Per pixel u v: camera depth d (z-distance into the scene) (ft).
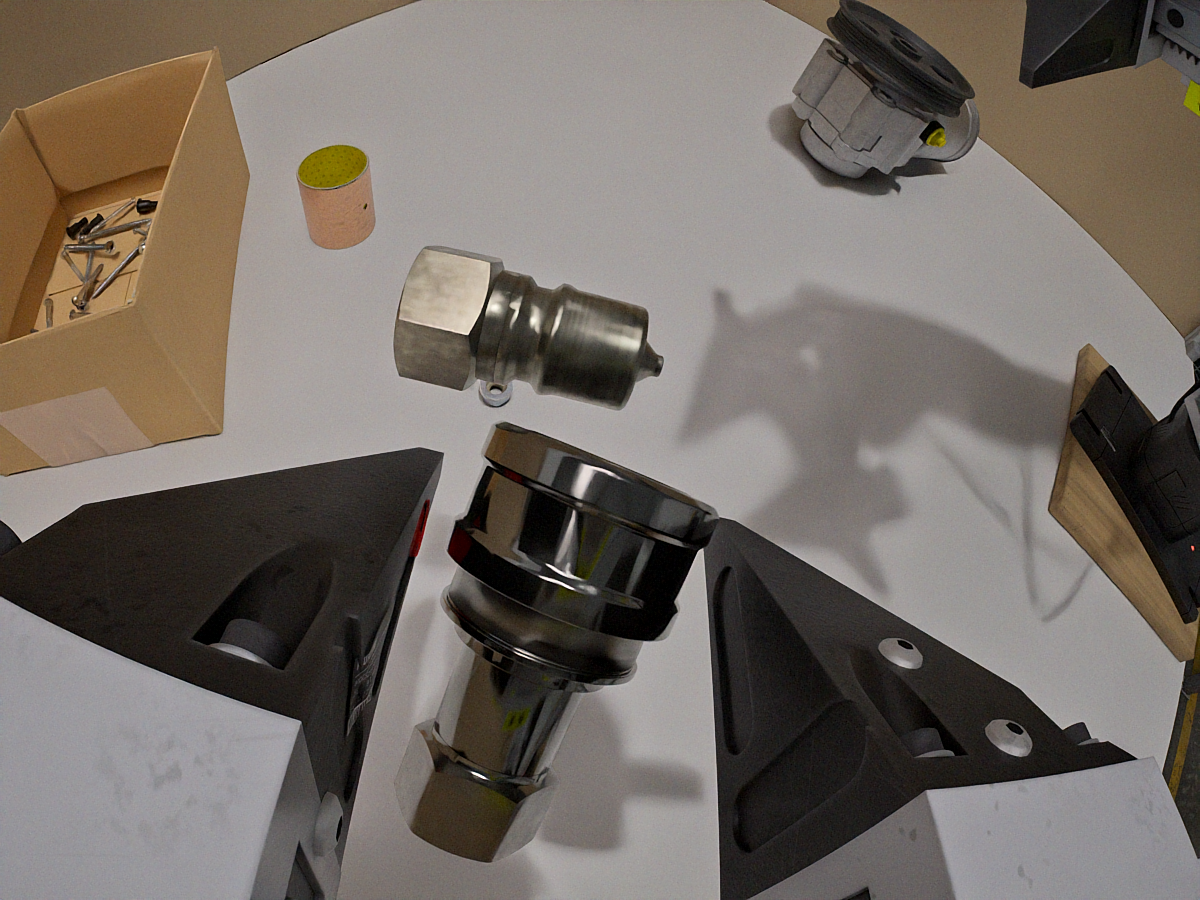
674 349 1.153
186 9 1.052
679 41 1.787
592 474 0.240
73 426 0.731
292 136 1.255
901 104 1.261
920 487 1.126
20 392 0.613
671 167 1.415
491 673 0.265
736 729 0.244
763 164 1.506
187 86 0.897
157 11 0.985
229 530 0.168
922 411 1.218
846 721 0.173
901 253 1.461
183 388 0.767
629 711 0.846
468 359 0.313
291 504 0.200
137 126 0.920
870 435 1.157
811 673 0.198
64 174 0.910
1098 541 1.108
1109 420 1.257
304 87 1.355
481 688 0.266
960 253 1.542
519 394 1.047
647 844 0.758
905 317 1.344
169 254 0.703
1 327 0.760
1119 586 1.119
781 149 1.565
